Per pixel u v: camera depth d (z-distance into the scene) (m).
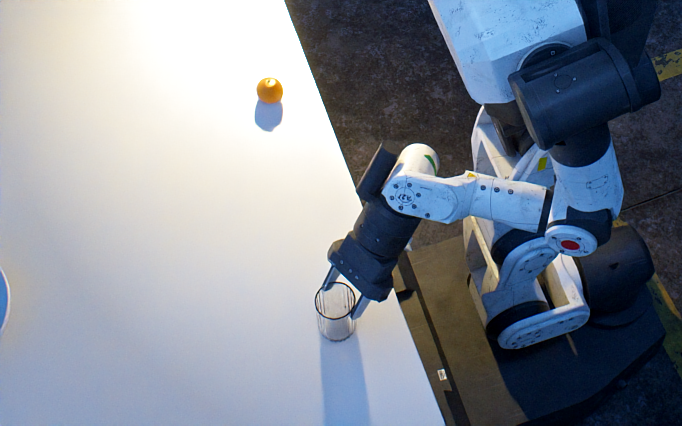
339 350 2.033
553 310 2.568
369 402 1.981
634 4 1.766
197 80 2.359
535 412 2.601
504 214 1.872
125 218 2.167
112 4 2.465
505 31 1.689
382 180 1.908
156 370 1.998
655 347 2.746
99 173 2.222
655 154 3.218
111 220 2.164
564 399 2.622
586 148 1.665
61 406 1.954
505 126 1.971
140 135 2.276
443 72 3.353
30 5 2.454
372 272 1.934
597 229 1.797
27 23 2.425
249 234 2.159
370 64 3.359
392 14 3.471
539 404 2.612
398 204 1.865
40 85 2.335
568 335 2.713
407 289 2.721
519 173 2.065
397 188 1.857
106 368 1.996
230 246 2.143
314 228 2.172
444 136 3.224
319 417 1.962
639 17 1.796
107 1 2.469
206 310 2.067
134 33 2.422
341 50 3.384
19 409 1.948
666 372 2.847
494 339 2.601
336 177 2.239
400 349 2.039
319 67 3.345
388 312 2.079
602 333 2.719
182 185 2.214
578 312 2.586
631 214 3.103
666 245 3.053
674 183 3.166
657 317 2.749
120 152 2.251
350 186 2.228
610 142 1.710
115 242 2.137
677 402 2.803
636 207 3.117
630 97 1.621
